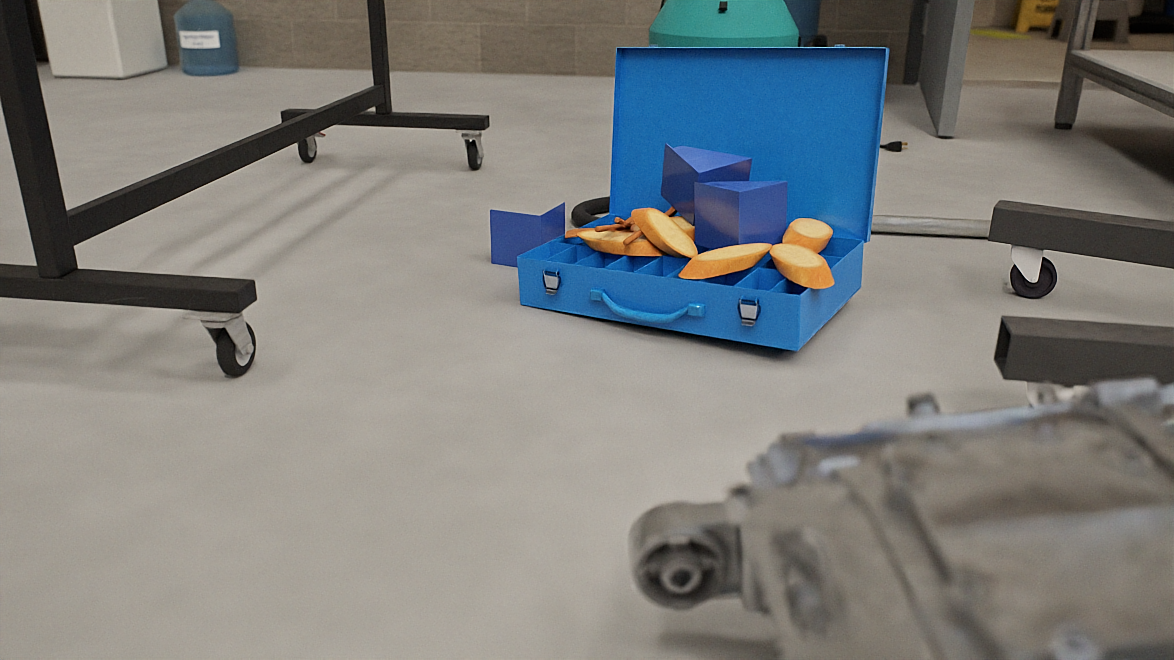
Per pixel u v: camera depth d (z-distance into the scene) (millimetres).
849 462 606
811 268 1298
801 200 1552
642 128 1681
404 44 3981
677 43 2112
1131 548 490
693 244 1454
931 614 481
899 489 555
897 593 504
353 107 2119
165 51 4163
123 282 1208
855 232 1514
